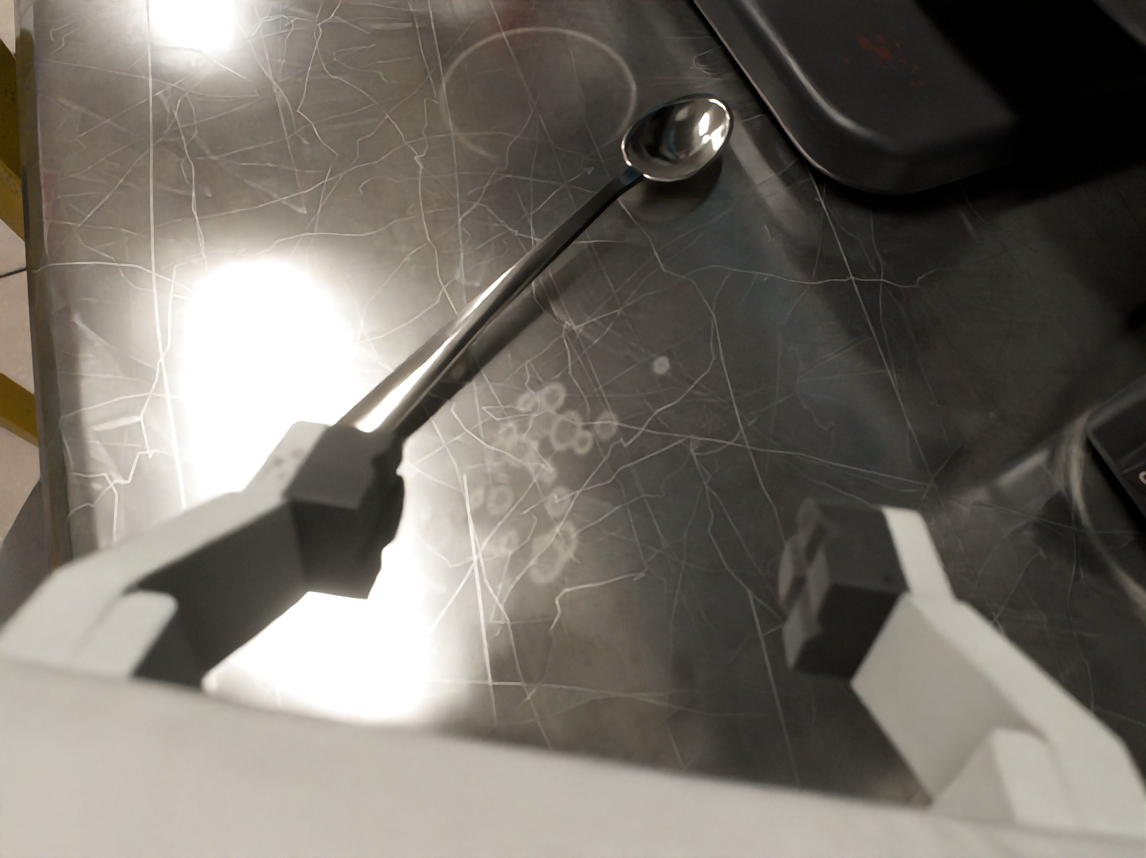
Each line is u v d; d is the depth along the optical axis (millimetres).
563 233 205
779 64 219
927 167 207
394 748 54
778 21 222
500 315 207
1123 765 66
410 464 188
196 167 230
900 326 206
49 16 262
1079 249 218
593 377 199
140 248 217
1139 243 219
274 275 213
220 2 265
